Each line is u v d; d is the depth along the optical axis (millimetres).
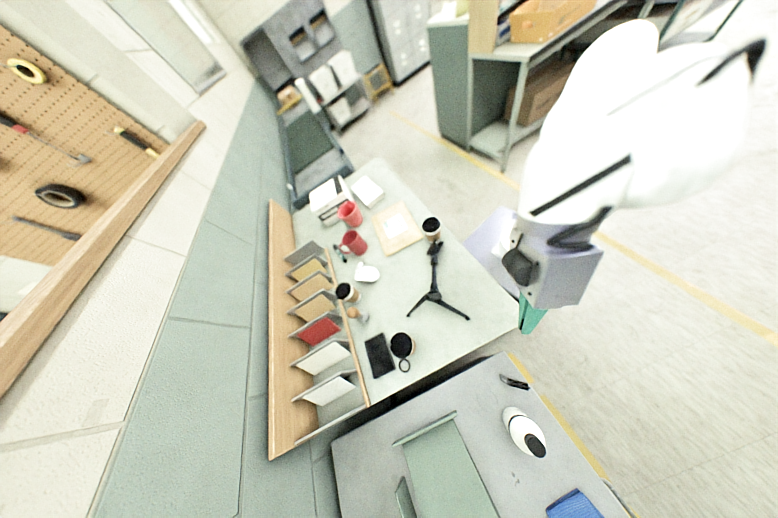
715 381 769
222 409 406
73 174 884
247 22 2511
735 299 847
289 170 1537
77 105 755
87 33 669
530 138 1739
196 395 382
